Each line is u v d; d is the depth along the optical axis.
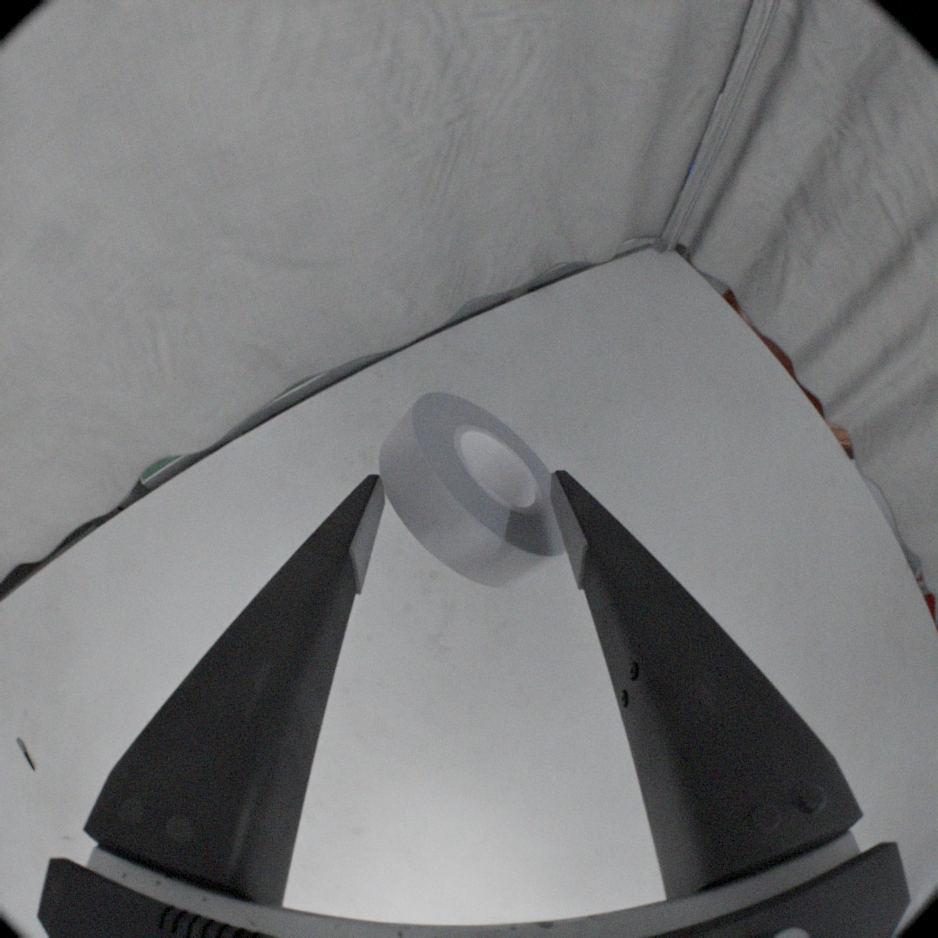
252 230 0.320
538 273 0.596
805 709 0.405
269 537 0.468
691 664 0.070
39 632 0.407
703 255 0.607
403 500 0.138
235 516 0.474
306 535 0.470
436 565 0.464
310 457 0.501
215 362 0.416
